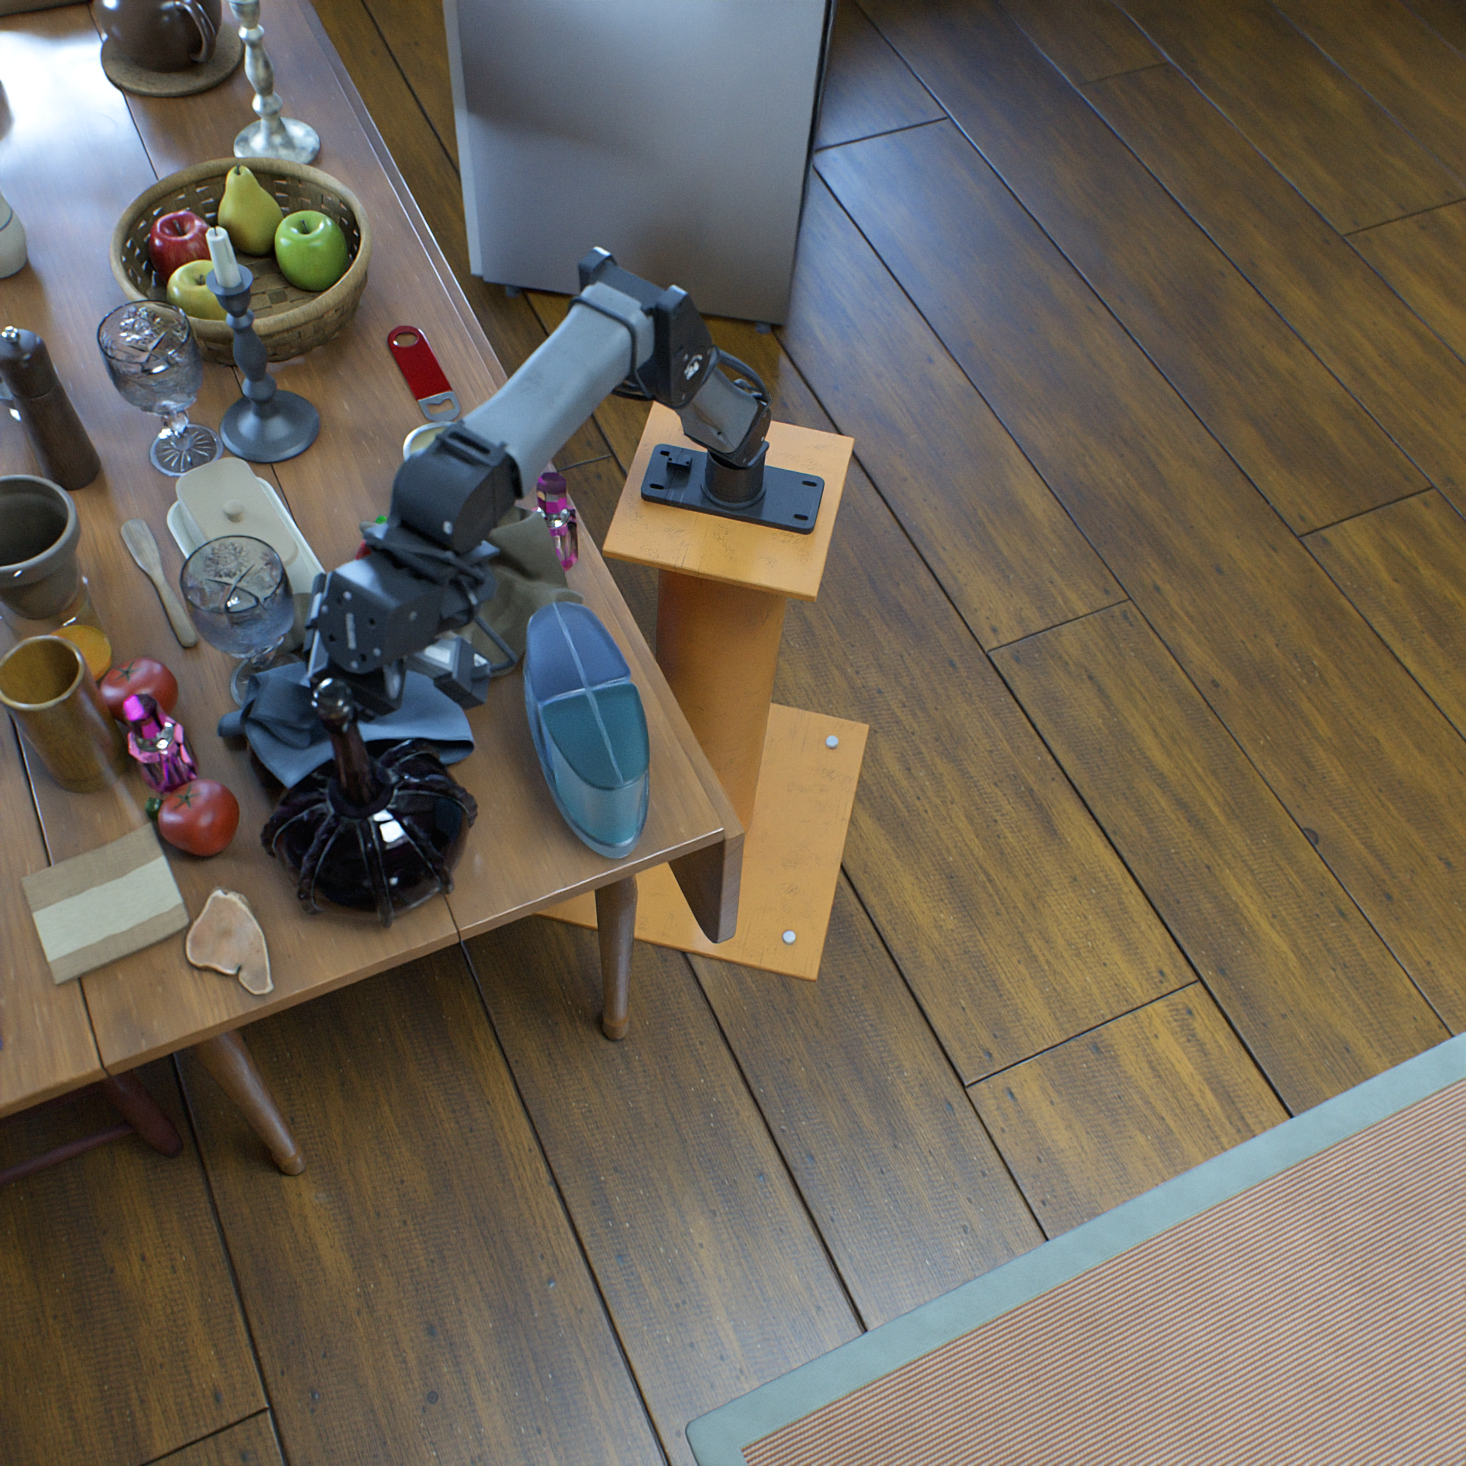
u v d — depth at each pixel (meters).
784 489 1.547
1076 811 2.198
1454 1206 1.914
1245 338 2.768
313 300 1.495
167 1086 1.894
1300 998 2.062
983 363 2.688
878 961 2.050
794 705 2.266
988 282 2.804
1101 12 3.302
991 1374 1.769
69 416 1.380
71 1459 1.664
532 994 1.992
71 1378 1.707
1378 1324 1.829
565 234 2.558
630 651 1.381
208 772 1.284
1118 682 2.328
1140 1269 1.846
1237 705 2.320
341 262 1.580
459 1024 1.963
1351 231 2.954
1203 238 2.914
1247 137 3.095
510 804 1.287
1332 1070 2.009
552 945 2.031
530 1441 1.704
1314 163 3.063
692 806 1.297
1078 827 2.184
